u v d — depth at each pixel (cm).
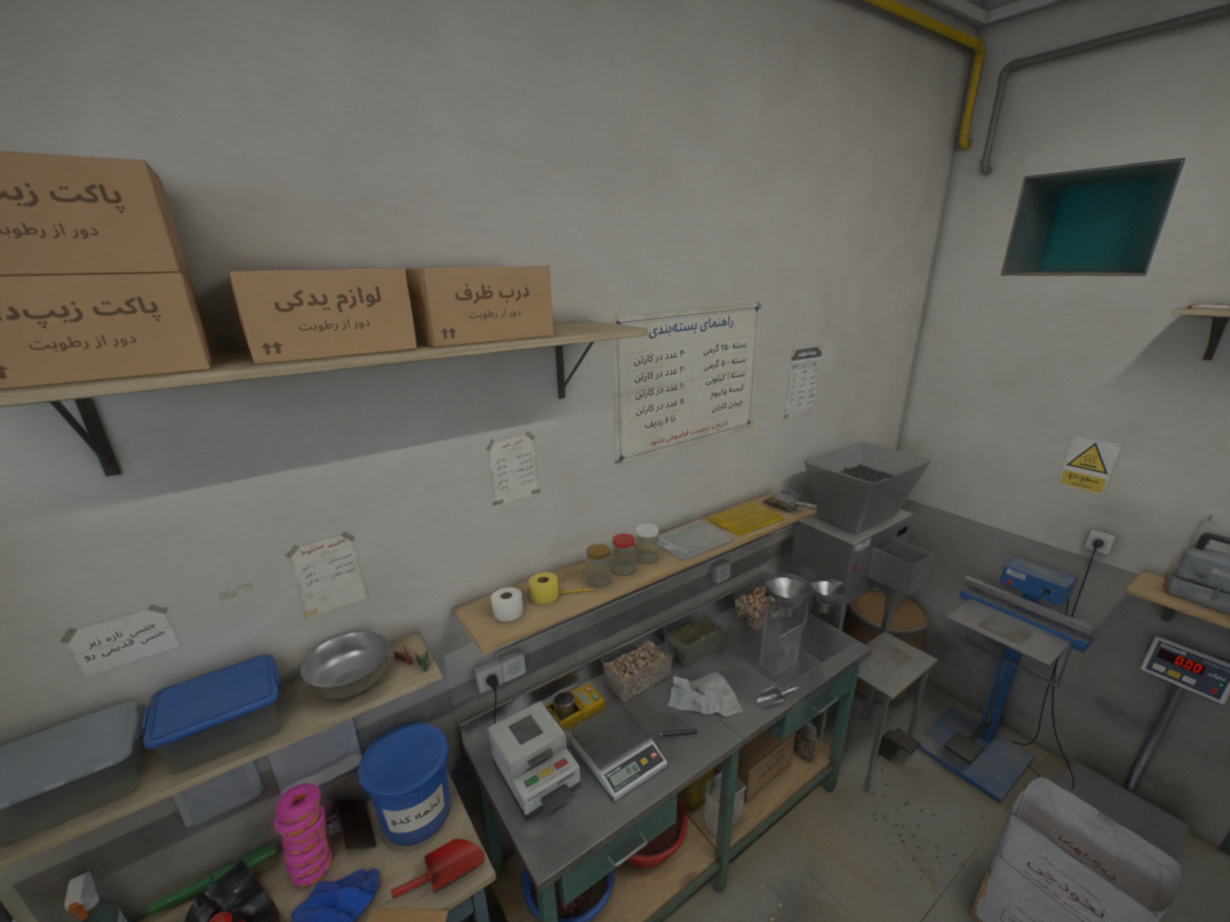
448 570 160.0
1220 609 198.1
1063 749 268.0
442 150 125.6
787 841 233.9
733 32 161.0
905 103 216.7
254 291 93.8
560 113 138.7
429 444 145.0
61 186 77.1
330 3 106.3
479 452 154.3
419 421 141.6
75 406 102.6
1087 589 244.4
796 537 247.0
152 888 138.0
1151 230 229.1
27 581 106.1
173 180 101.0
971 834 235.4
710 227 178.2
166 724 114.2
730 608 250.4
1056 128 217.0
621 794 161.7
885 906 209.8
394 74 115.8
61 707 115.4
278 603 134.8
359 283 102.6
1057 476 243.8
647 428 188.7
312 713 131.2
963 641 296.9
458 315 115.2
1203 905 208.1
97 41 90.6
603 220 154.9
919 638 290.0
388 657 149.7
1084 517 239.1
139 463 110.7
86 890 121.8
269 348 97.6
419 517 149.6
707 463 212.9
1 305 77.4
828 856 227.8
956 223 253.4
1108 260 242.2
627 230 160.4
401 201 123.8
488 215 136.0
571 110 140.1
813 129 191.8
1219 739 219.3
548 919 151.5
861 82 198.6
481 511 160.4
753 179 182.7
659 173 160.9
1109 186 236.5
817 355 233.2
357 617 148.0
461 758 185.0
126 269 83.4
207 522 120.7
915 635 286.5
